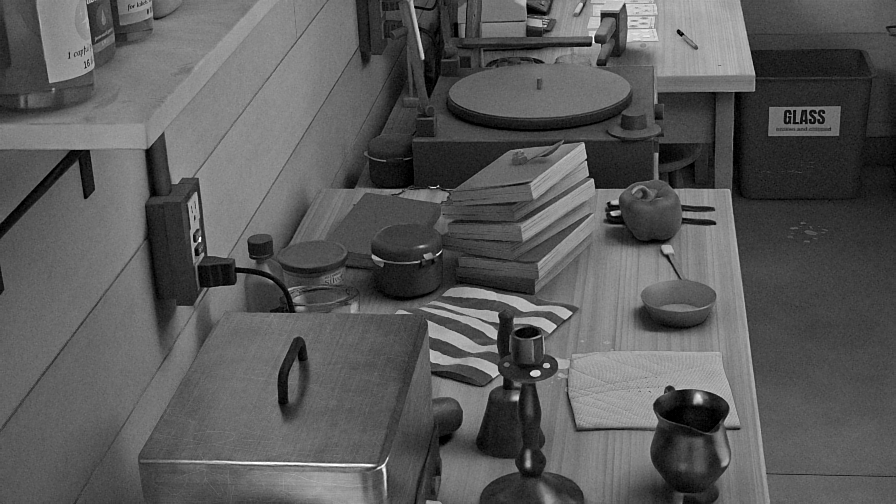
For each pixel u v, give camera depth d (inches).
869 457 128.96
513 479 59.10
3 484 48.75
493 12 135.08
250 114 78.70
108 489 58.24
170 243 62.58
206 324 71.04
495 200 75.54
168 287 63.63
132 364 60.88
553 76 100.21
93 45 44.58
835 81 175.47
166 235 62.73
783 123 178.29
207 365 54.11
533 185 74.69
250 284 68.64
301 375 53.10
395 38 89.71
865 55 182.41
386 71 119.26
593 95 96.15
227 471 47.98
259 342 55.58
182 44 47.02
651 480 60.35
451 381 68.59
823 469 127.57
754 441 62.69
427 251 75.70
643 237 81.35
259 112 80.52
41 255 51.72
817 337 149.45
